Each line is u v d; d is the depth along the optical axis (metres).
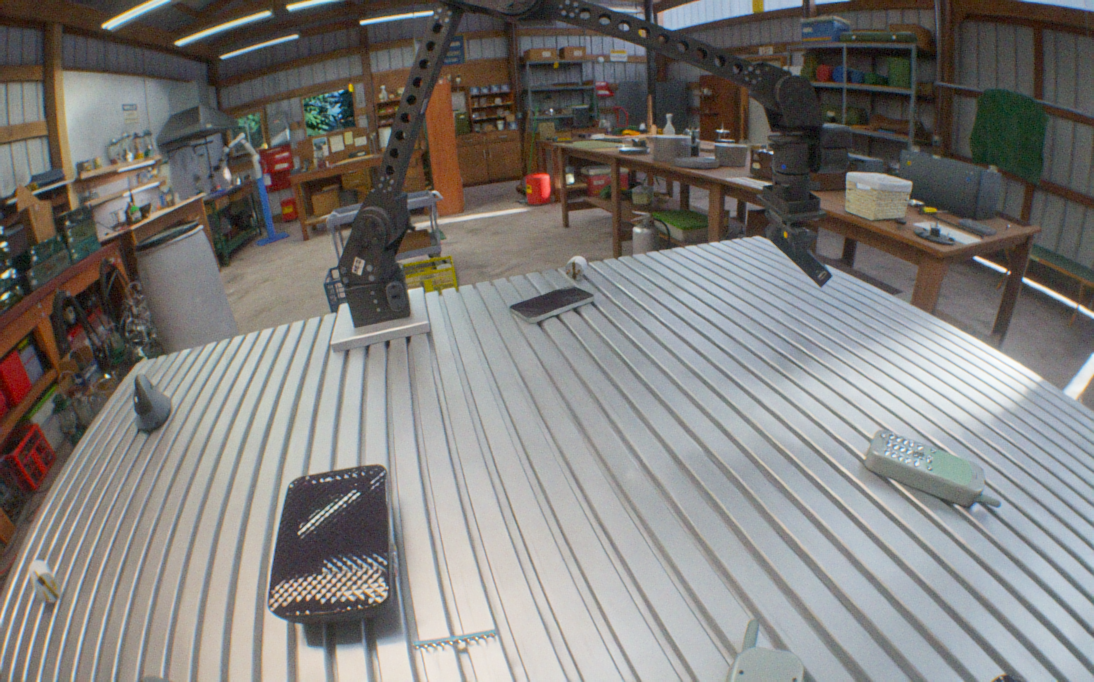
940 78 3.136
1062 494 0.272
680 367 0.566
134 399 0.439
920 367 0.523
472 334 0.699
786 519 0.341
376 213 0.612
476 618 0.278
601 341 0.637
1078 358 1.812
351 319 0.704
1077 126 2.032
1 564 0.614
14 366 1.157
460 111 7.173
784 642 0.242
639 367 0.571
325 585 0.257
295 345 0.674
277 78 5.740
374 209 0.609
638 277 0.845
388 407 0.534
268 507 0.361
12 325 1.144
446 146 5.119
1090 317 2.280
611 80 7.912
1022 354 1.961
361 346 0.655
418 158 5.266
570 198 5.907
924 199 1.669
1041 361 1.862
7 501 0.846
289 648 0.236
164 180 3.660
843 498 0.350
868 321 0.646
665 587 0.298
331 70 6.072
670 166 2.393
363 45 5.961
